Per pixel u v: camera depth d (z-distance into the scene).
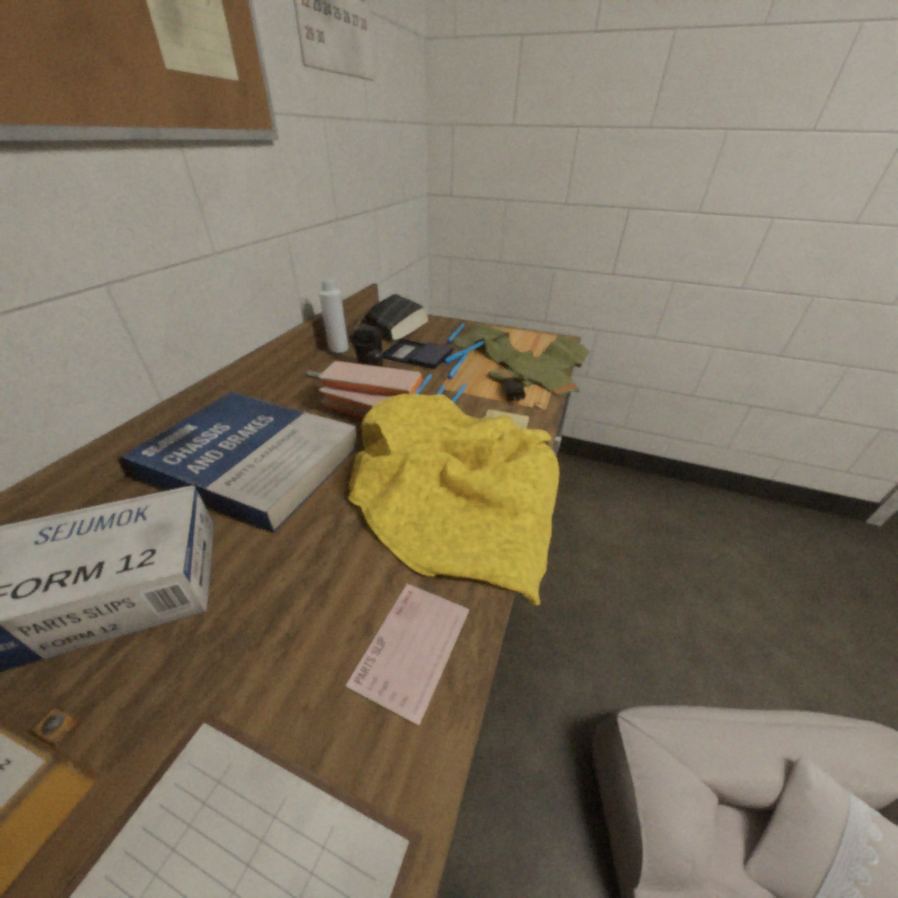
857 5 0.939
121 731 0.370
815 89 1.032
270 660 0.422
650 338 1.507
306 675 0.411
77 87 0.487
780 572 1.424
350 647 0.434
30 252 0.495
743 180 1.174
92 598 0.395
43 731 0.362
